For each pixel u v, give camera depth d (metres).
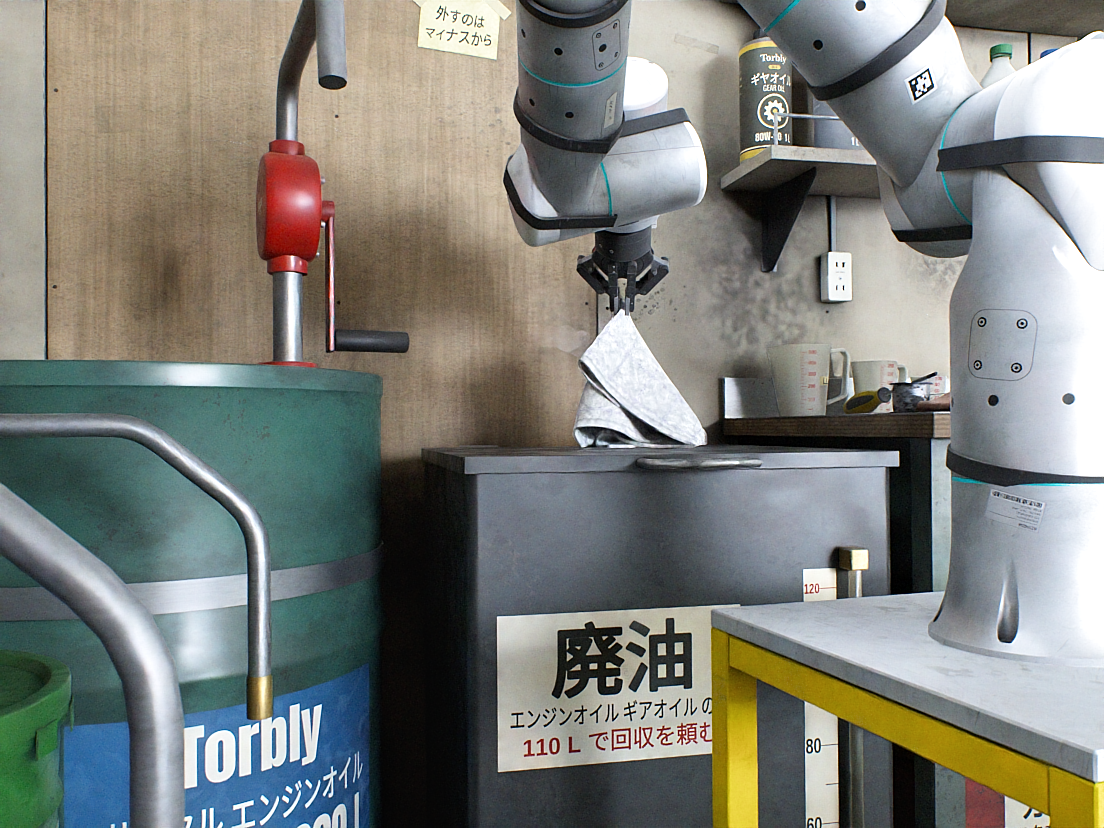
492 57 1.574
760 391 1.659
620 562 1.013
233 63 1.485
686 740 1.026
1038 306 0.656
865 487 1.078
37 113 1.420
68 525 0.887
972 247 0.696
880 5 0.703
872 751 1.076
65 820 0.883
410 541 1.536
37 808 0.644
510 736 0.984
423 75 1.550
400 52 1.543
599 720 1.005
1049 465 0.652
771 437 1.589
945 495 1.095
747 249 1.673
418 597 1.538
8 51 1.412
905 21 0.706
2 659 0.763
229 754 0.943
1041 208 0.653
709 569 1.035
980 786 1.171
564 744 0.996
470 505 0.982
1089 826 0.469
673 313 1.641
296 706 0.996
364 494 1.115
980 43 1.783
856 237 1.720
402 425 1.536
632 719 1.013
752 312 1.674
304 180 1.049
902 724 0.602
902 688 0.600
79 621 0.888
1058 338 0.651
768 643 0.749
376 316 1.529
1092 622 0.640
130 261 1.448
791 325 1.690
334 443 1.052
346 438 1.073
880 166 0.790
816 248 1.703
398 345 1.135
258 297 1.489
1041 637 0.644
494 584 0.983
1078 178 0.635
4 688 0.691
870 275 1.726
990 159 0.670
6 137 1.410
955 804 1.093
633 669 1.014
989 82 1.667
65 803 0.883
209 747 0.931
